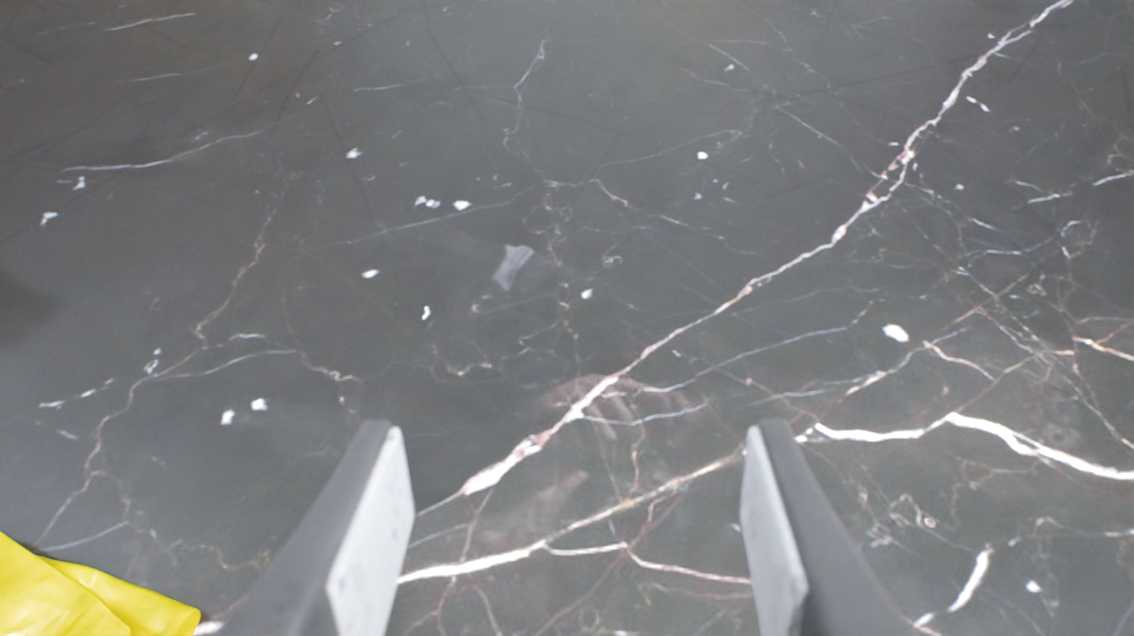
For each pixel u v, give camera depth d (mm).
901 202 672
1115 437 541
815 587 75
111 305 616
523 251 644
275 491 524
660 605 478
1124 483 521
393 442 99
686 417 553
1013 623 470
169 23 834
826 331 595
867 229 654
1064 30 811
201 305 615
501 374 575
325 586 78
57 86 775
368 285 625
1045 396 560
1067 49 792
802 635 77
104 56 802
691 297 615
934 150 709
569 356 584
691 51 798
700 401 560
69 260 644
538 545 501
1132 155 702
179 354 589
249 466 535
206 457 539
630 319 603
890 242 646
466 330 599
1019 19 823
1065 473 526
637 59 791
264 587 76
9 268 639
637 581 487
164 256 645
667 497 518
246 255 645
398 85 771
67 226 666
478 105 752
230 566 495
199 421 555
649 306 610
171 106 755
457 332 598
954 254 638
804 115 739
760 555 93
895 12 833
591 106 749
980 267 629
